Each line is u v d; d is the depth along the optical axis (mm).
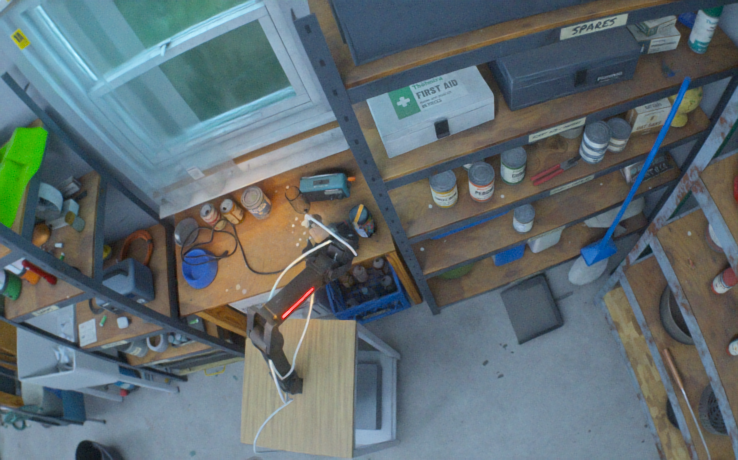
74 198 1205
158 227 1625
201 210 1543
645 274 1670
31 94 949
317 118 1527
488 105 1045
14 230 777
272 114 1522
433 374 2059
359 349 2157
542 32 798
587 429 1825
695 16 1191
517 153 1327
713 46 1149
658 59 1140
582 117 1092
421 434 1918
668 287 1543
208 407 2050
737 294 1195
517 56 1031
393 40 750
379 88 800
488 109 1058
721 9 983
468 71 1064
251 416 1274
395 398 1903
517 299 2188
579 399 1905
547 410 1903
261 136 1523
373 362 1975
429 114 1014
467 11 741
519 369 2020
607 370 1952
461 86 1043
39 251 839
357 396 1810
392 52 779
